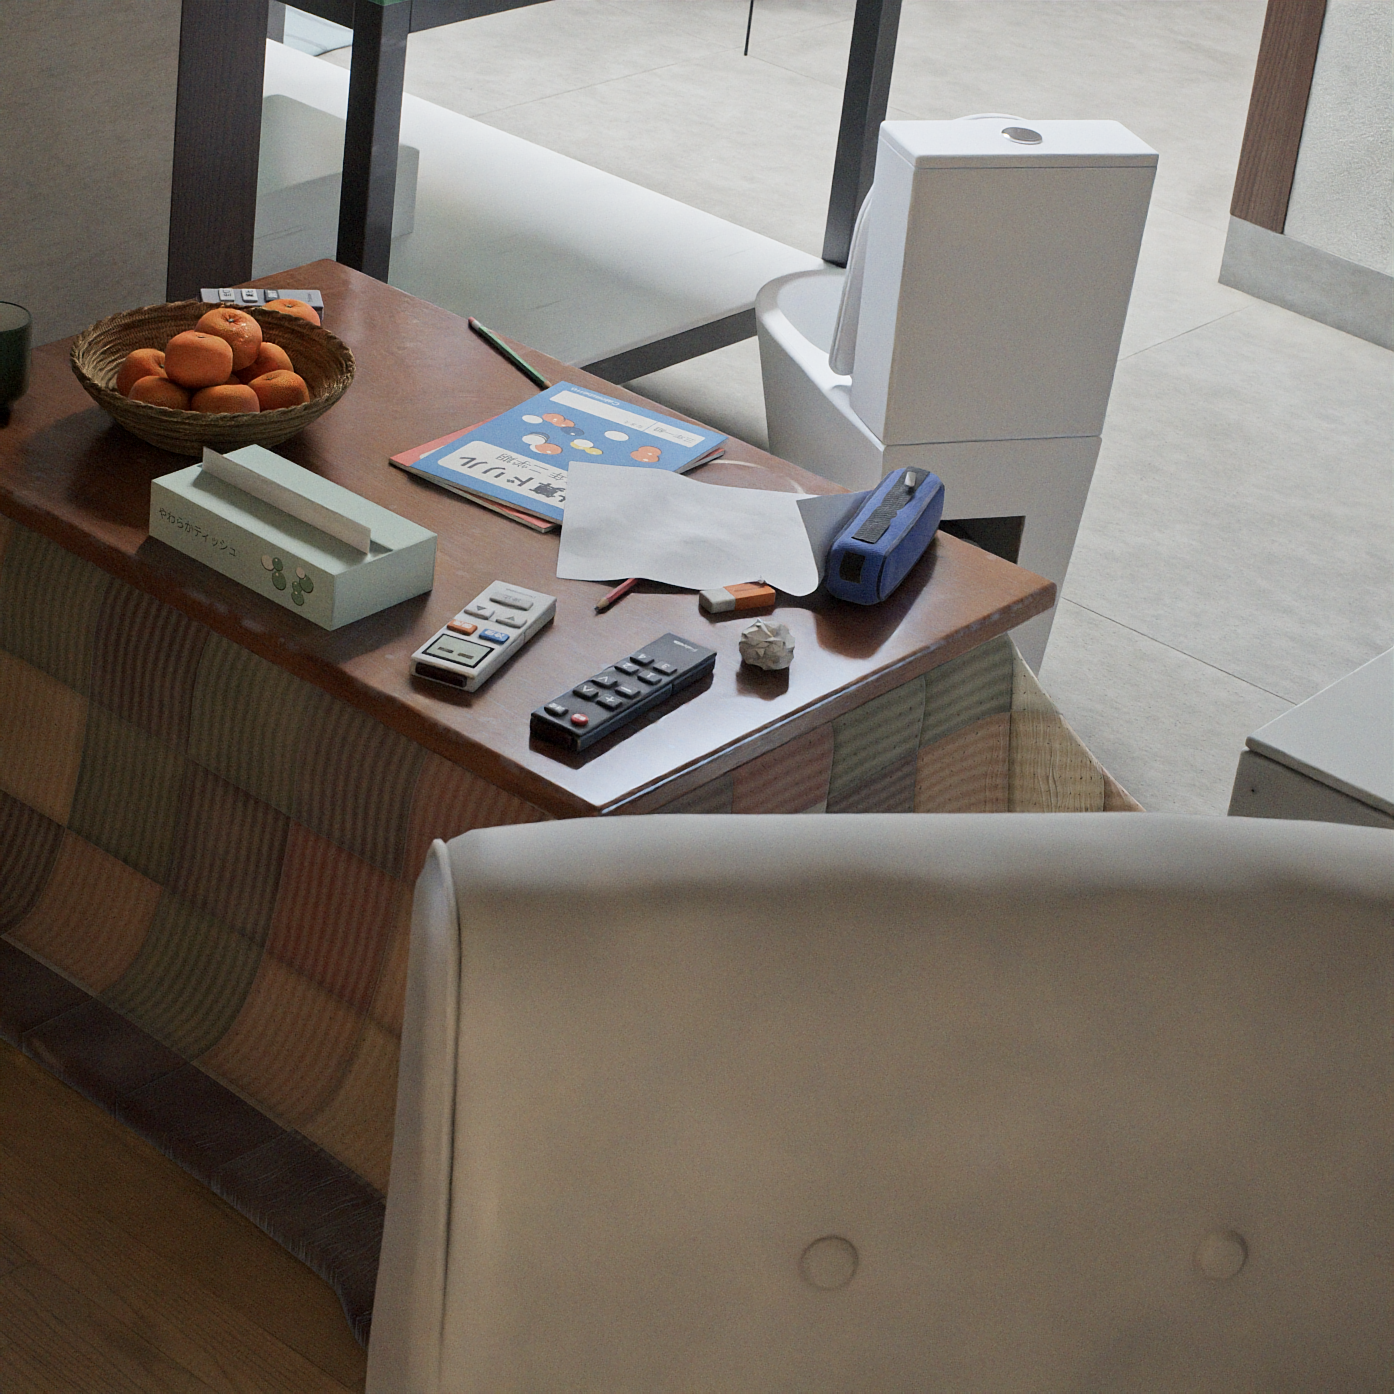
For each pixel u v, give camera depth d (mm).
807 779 2676
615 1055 1624
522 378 3124
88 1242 2545
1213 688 4154
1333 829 1766
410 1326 1685
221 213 3750
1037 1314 1689
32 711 2888
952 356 3807
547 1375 1659
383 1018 2669
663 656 2634
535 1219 1641
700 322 4412
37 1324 2452
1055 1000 1649
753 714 2603
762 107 5938
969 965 1646
